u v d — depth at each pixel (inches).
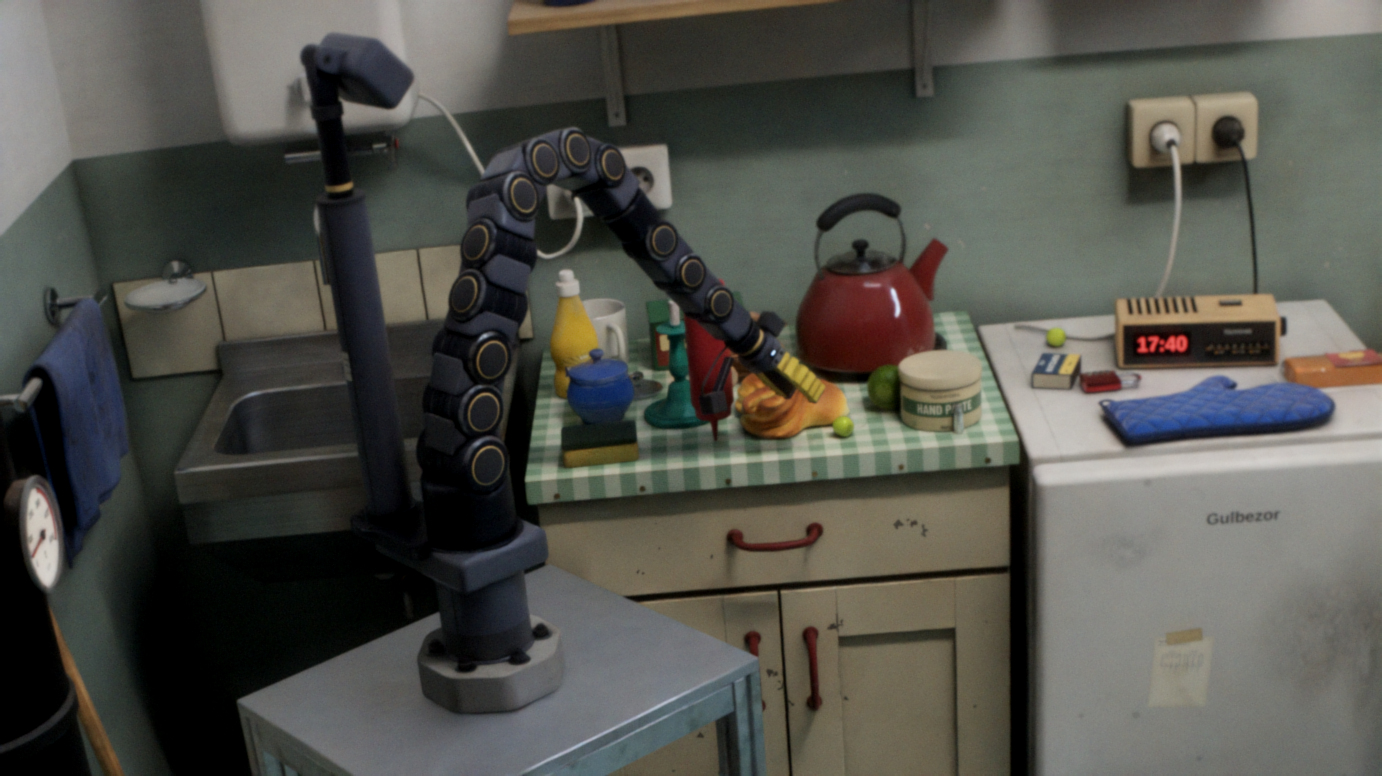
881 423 103.13
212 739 133.77
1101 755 104.95
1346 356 102.78
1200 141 108.40
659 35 109.42
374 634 129.12
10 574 45.62
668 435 105.08
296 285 117.63
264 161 114.31
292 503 108.57
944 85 109.72
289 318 118.67
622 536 103.99
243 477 107.90
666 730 91.45
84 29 111.07
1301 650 101.16
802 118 111.18
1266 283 113.94
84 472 101.89
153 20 110.62
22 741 46.88
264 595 128.21
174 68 111.91
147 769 121.79
